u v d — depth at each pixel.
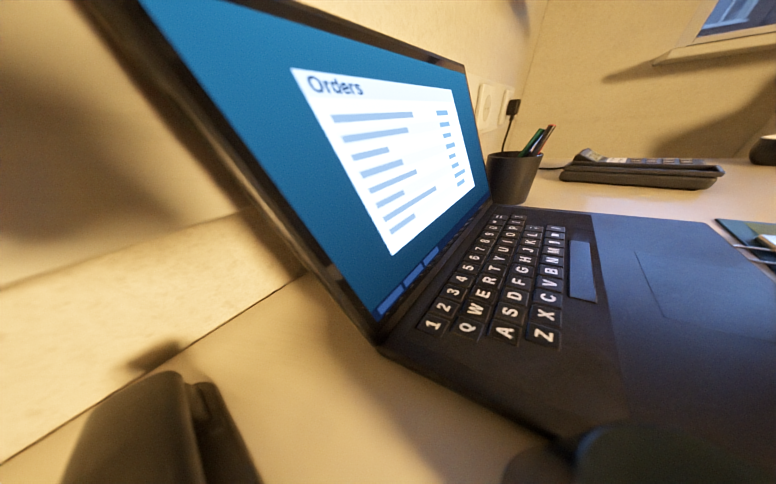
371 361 0.148
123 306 0.137
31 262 0.076
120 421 0.090
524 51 0.740
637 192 0.378
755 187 0.356
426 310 0.165
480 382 0.118
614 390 0.110
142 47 0.064
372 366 0.145
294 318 0.187
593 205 0.344
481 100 0.377
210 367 0.153
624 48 0.763
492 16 0.439
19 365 0.112
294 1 0.099
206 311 0.178
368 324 0.134
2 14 0.060
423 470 0.100
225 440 0.110
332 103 0.114
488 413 0.117
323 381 0.139
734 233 0.242
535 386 0.114
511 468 0.089
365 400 0.127
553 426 0.099
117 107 0.080
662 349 0.126
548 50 0.849
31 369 0.116
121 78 0.079
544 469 0.063
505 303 0.164
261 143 0.088
